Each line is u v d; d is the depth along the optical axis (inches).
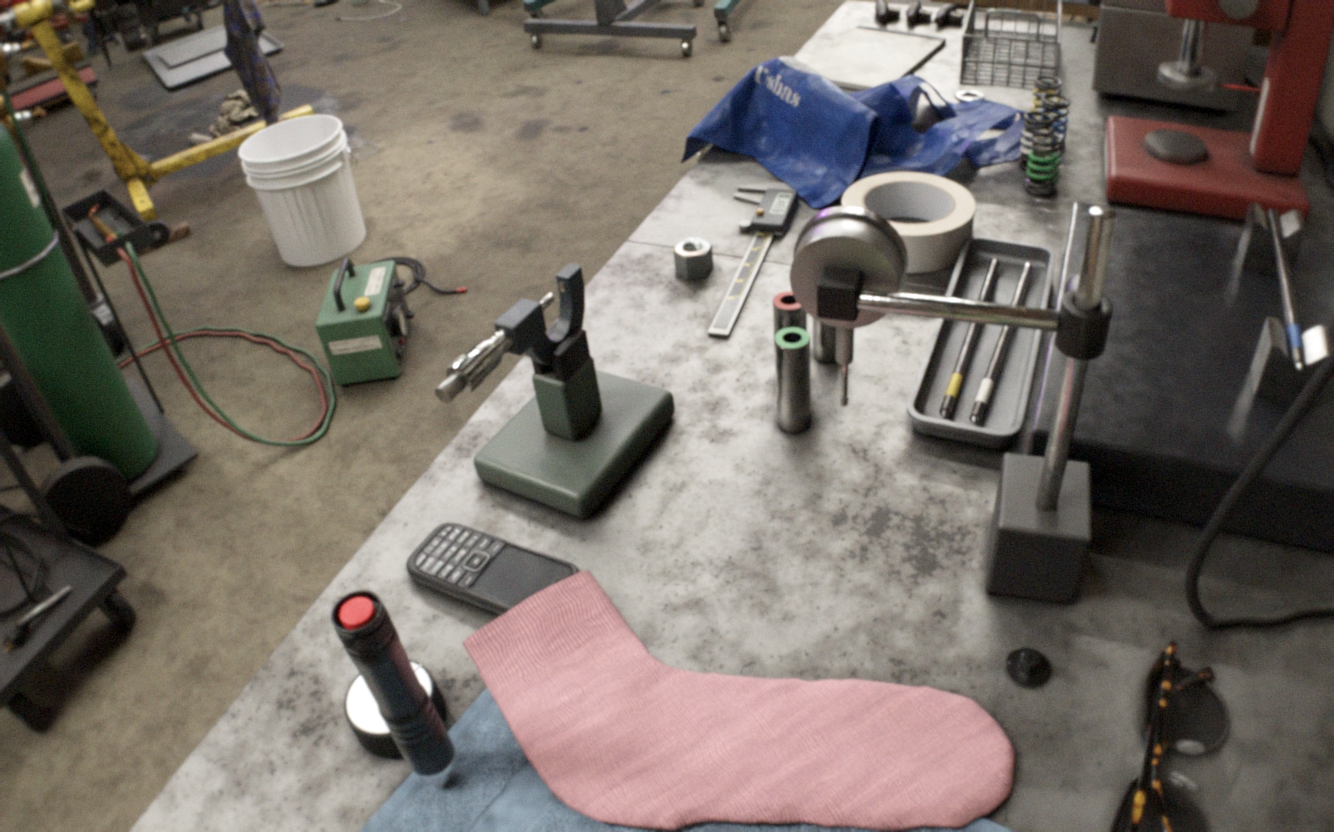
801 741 17.54
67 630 58.92
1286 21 28.83
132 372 93.09
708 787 16.94
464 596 21.08
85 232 75.65
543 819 16.95
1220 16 29.57
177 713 59.97
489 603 20.68
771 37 155.39
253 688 19.80
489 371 20.60
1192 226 28.26
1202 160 33.48
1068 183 34.97
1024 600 20.25
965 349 26.62
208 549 72.28
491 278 101.03
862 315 18.60
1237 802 15.90
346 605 14.82
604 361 28.28
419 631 20.88
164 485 78.72
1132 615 19.60
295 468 79.32
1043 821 16.22
